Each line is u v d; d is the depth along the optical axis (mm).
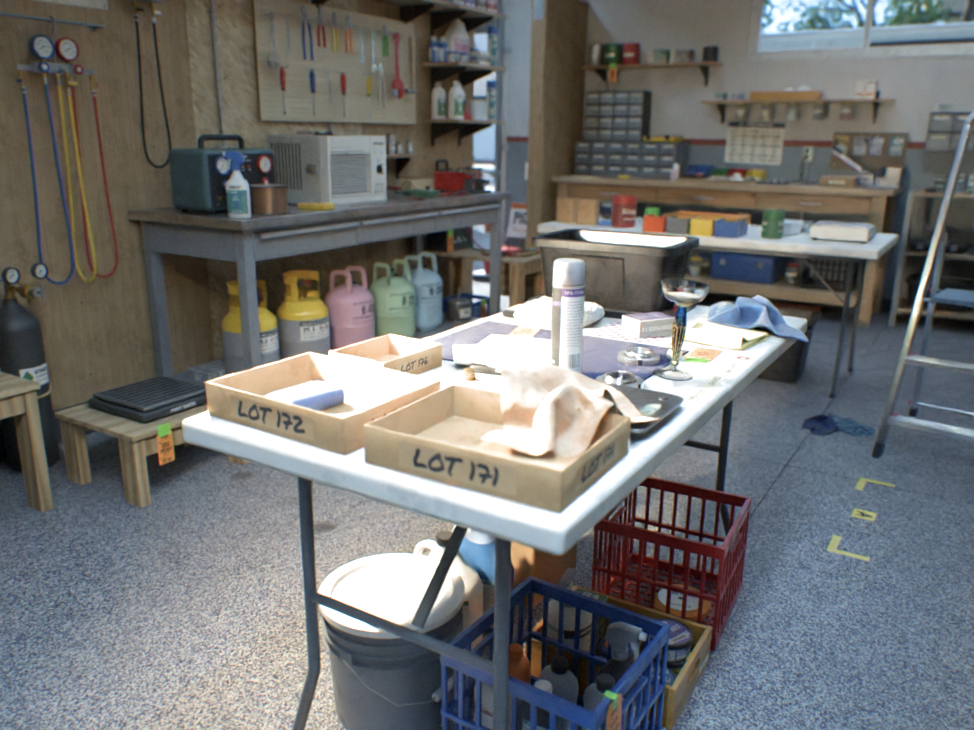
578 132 6774
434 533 2593
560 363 1647
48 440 3042
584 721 1391
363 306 3954
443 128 5027
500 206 4625
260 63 3838
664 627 1630
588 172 6591
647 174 6332
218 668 1933
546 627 1811
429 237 5140
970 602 2240
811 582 2332
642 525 2661
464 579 1949
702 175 5966
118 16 3238
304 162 3741
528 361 1789
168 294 3634
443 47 4859
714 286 5961
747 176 5870
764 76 5997
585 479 1142
